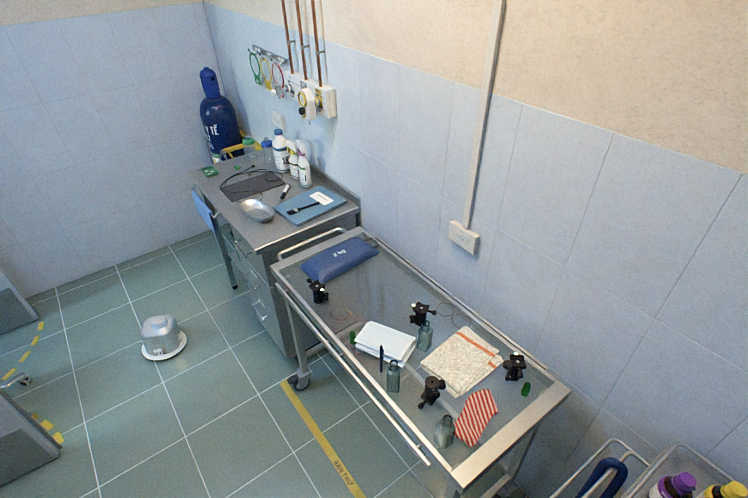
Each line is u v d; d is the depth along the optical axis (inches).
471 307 64.11
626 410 47.87
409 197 65.82
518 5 39.30
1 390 68.26
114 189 114.08
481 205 53.64
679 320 38.74
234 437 81.94
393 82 58.00
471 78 47.04
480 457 44.02
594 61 35.84
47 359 98.03
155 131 112.84
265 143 91.98
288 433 82.27
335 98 71.67
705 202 33.27
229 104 108.48
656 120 33.81
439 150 55.93
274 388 90.26
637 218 38.14
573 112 39.10
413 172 62.43
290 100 86.39
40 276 114.08
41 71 92.83
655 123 33.96
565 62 37.86
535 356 56.75
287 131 93.85
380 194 72.46
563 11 36.27
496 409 47.57
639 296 41.01
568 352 51.55
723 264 33.98
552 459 62.78
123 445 81.31
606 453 53.16
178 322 105.95
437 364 52.43
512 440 45.33
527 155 45.02
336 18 62.81
